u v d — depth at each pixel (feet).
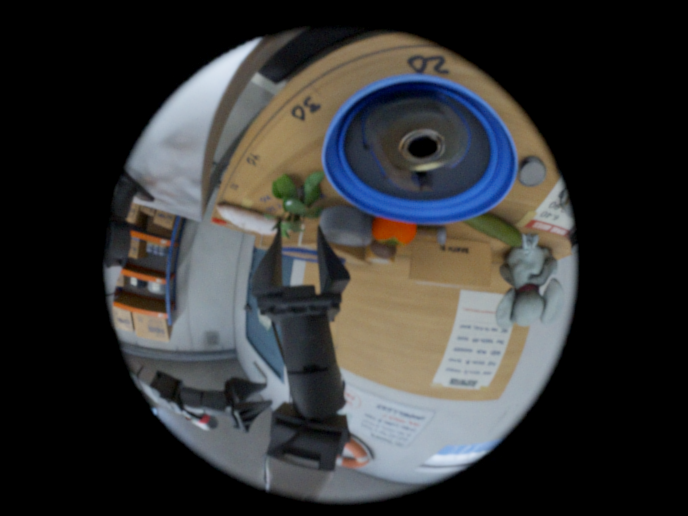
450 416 0.793
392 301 1.809
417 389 1.283
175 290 3.202
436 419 0.904
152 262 2.128
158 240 1.826
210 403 0.283
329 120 0.250
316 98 0.176
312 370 0.353
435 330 1.399
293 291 0.381
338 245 1.238
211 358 4.370
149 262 1.965
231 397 0.405
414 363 1.437
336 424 0.253
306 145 0.352
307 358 0.342
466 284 0.755
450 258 0.841
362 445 1.173
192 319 3.917
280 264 0.514
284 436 0.181
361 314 2.034
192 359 3.326
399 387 1.438
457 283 0.794
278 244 0.461
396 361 1.585
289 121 0.246
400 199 0.568
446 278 0.842
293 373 0.326
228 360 5.133
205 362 3.884
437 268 0.885
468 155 0.210
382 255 1.166
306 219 1.069
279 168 0.473
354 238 1.044
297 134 0.301
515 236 0.315
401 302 1.736
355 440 1.372
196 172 0.273
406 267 1.776
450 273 0.829
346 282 0.454
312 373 0.319
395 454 0.837
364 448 1.170
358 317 2.053
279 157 0.405
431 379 1.226
